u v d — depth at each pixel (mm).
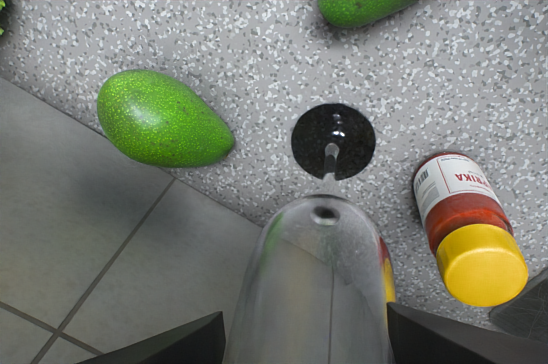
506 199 292
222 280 272
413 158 288
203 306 250
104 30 280
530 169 279
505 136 271
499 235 203
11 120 280
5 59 301
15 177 248
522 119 265
